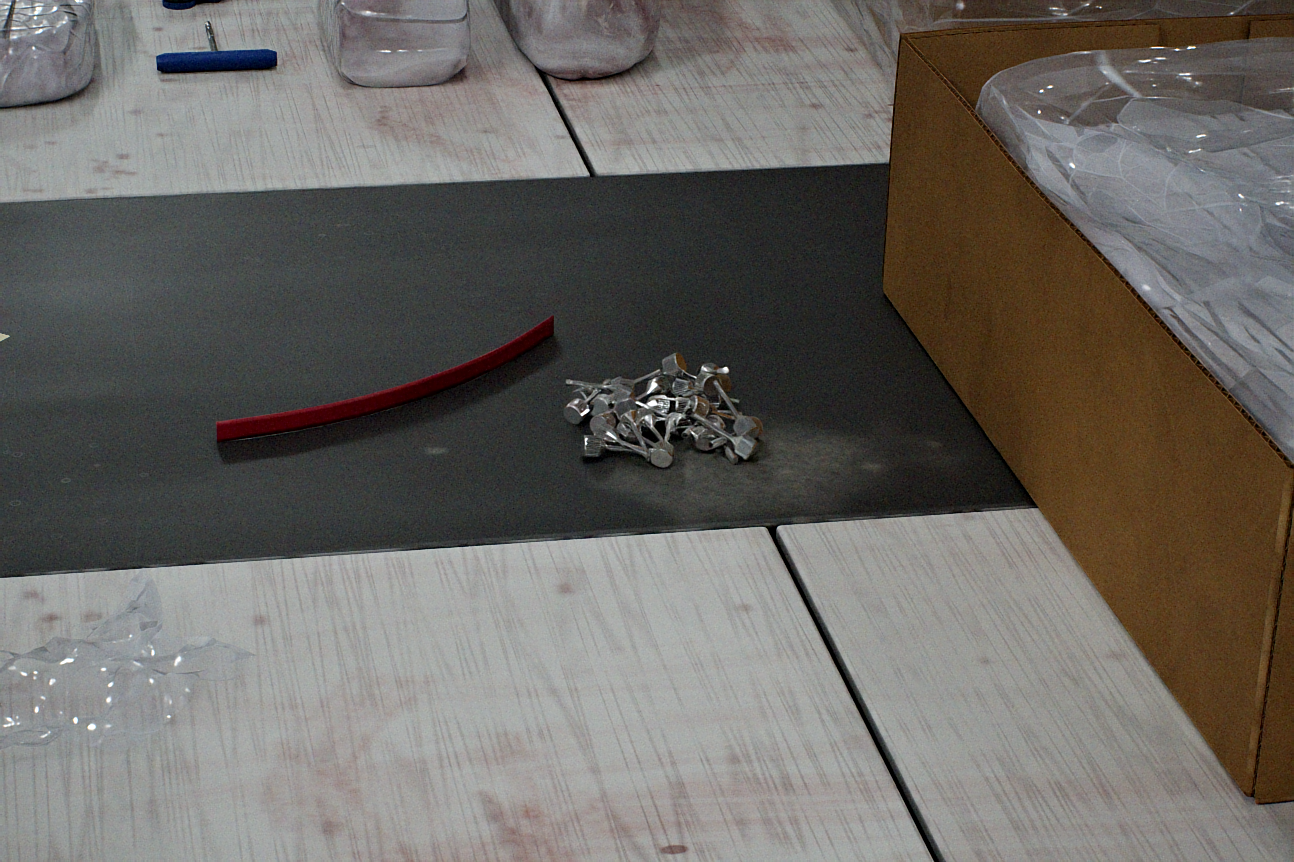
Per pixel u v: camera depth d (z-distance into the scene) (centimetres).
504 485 160.2
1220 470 134.4
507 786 133.9
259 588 149.4
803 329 179.5
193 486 159.1
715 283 185.4
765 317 181.0
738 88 217.5
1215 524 135.5
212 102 211.9
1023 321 158.9
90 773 133.9
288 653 143.8
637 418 165.9
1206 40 182.4
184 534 154.2
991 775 135.8
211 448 163.1
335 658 143.5
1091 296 148.7
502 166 202.3
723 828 131.4
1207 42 182.5
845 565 153.2
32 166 199.9
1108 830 132.0
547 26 215.7
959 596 150.6
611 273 186.3
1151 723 140.2
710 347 176.8
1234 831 132.2
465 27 215.2
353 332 177.3
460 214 194.4
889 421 168.5
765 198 198.4
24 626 145.4
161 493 158.2
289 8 231.1
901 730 139.1
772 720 139.5
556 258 188.2
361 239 190.1
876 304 183.2
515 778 134.5
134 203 194.5
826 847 130.2
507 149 205.2
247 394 169.3
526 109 212.4
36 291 181.4
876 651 145.5
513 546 154.1
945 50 178.4
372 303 181.2
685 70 220.8
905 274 179.5
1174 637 141.4
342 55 214.4
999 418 164.2
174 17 228.4
